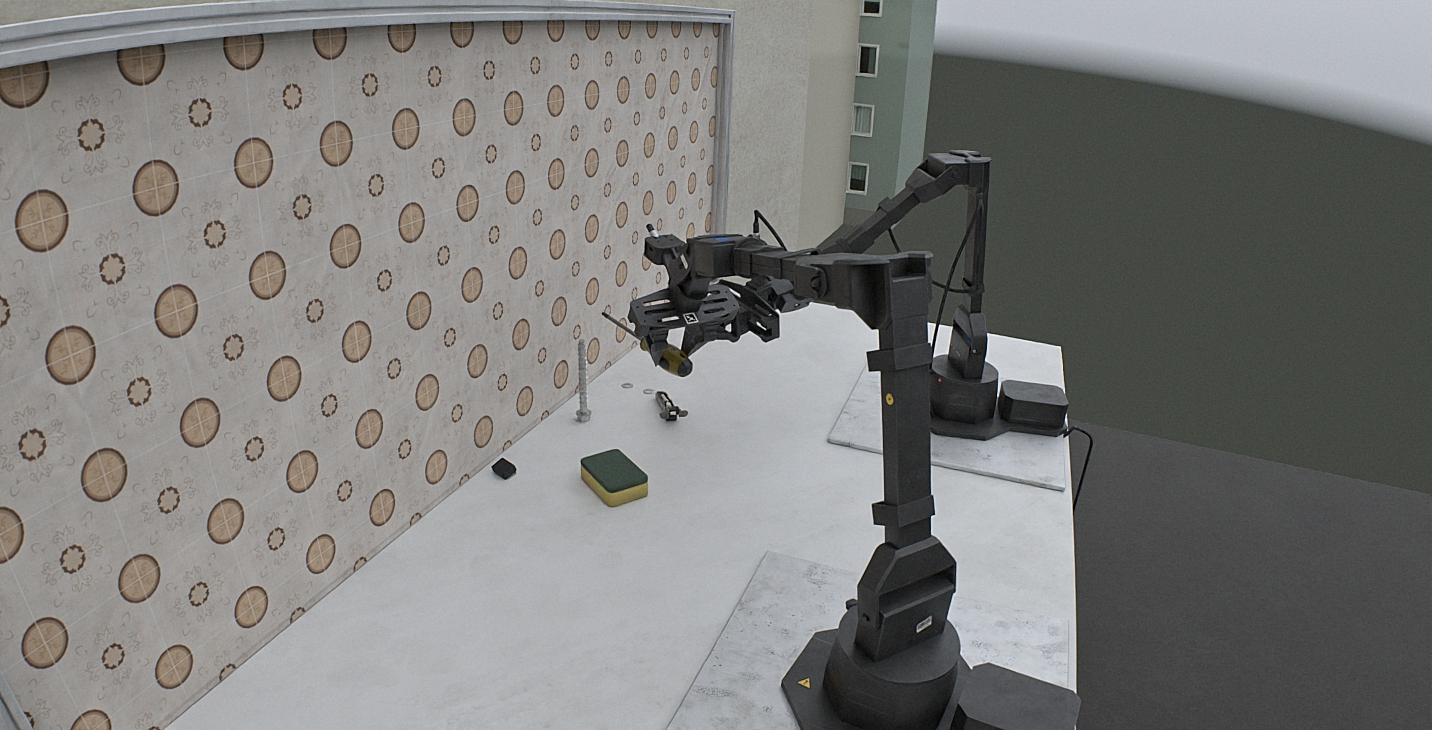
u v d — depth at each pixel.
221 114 0.646
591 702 0.768
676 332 1.697
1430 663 1.593
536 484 1.138
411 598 0.893
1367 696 1.533
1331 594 1.916
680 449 1.249
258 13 0.634
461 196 1.012
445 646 0.826
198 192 0.640
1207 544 2.182
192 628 0.695
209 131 0.637
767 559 0.987
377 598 0.887
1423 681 1.538
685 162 1.693
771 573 0.961
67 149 0.509
